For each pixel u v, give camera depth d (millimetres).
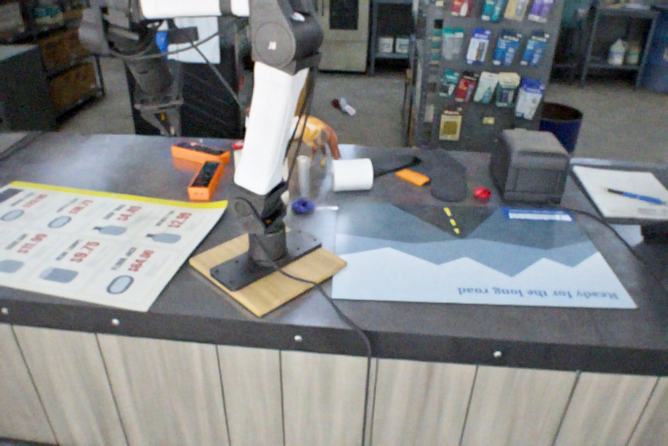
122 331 818
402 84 5669
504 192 1113
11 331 845
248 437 916
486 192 1131
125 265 888
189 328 800
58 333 835
